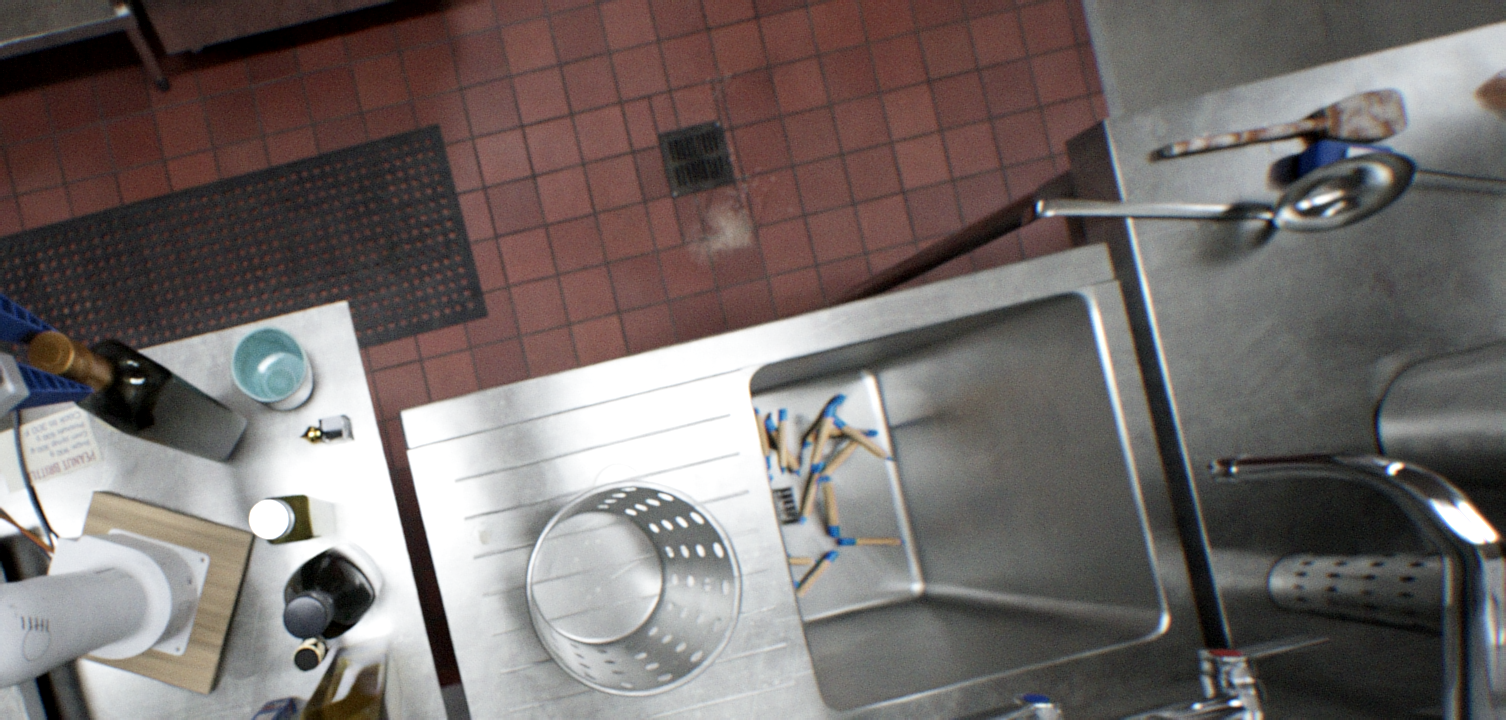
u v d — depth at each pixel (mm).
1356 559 575
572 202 1543
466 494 628
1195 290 628
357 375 628
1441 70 628
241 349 565
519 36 1543
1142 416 628
